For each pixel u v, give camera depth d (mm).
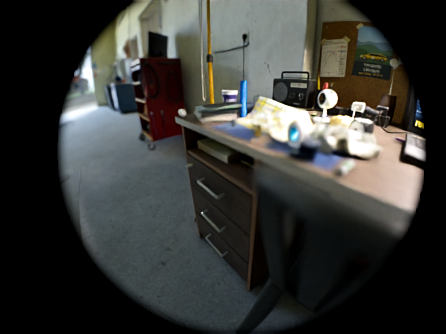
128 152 2076
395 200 198
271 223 234
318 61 942
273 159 332
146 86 1784
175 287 694
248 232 527
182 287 698
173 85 2054
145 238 936
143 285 680
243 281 739
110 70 6125
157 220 1075
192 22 1716
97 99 6129
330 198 113
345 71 842
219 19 1413
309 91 814
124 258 798
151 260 811
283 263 283
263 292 402
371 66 738
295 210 138
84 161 1813
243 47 1320
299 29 843
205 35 1621
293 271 404
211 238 814
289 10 841
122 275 704
